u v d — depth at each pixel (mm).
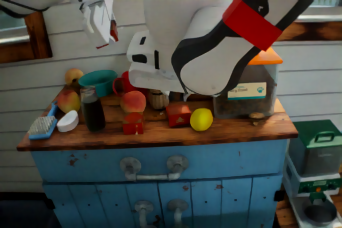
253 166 831
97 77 1125
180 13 414
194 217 949
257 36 305
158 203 912
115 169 837
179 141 765
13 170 1436
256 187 877
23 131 1303
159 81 598
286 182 1226
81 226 985
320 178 1072
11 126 1289
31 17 1010
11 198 1534
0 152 1373
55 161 825
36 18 1012
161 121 857
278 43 1088
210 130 798
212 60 351
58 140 801
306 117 1262
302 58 1118
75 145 775
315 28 1034
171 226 975
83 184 877
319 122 1129
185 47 364
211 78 368
